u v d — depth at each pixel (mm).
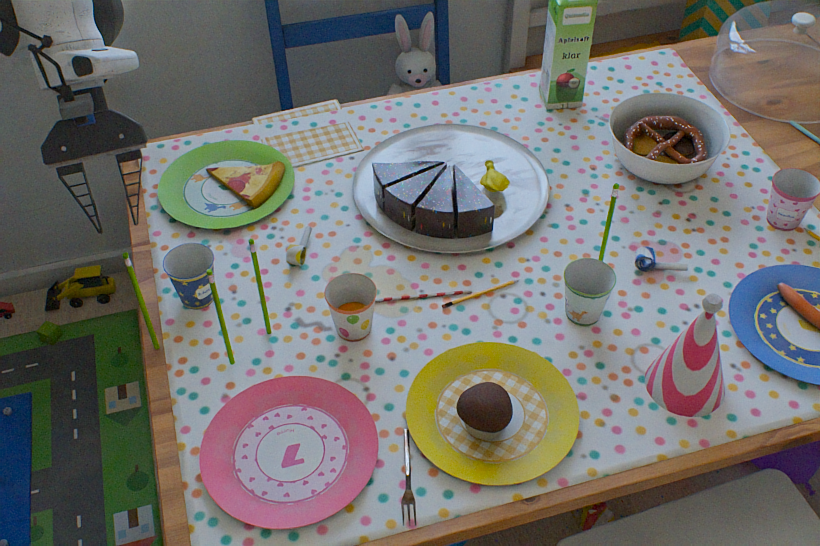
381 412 1211
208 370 1265
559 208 1488
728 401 1215
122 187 2275
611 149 1593
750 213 1473
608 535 1403
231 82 2153
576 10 1528
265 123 1656
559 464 1152
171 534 1093
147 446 2059
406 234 1433
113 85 2071
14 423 2093
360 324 1264
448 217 1391
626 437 1178
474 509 1109
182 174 1551
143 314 1238
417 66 2006
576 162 1569
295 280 1383
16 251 2320
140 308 1349
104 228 2349
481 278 1380
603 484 1131
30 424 2092
